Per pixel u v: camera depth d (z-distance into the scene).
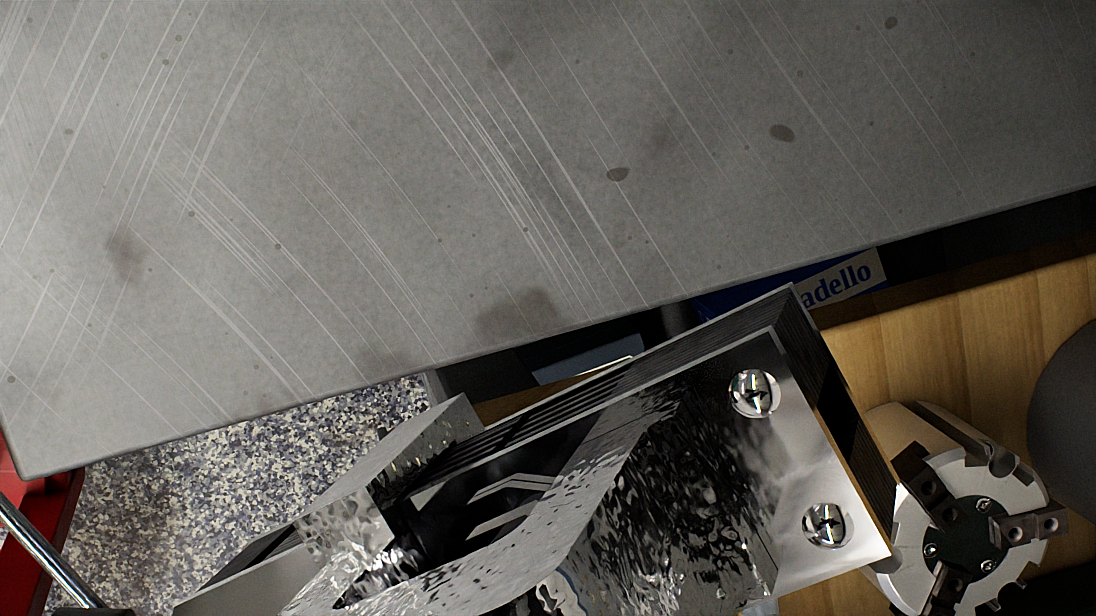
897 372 0.516
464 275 0.368
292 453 1.312
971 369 0.523
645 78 0.364
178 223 0.349
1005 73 0.385
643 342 0.969
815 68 0.373
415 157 0.357
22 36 0.330
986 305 0.517
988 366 0.524
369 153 0.354
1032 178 0.396
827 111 0.377
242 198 0.350
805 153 0.379
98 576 1.304
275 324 0.361
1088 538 0.554
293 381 0.366
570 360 0.960
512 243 0.368
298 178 0.352
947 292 0.517
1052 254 0.532
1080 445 0.498
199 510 1.308
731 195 0.378
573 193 0.368
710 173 0.375
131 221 0.346
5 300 0.345
